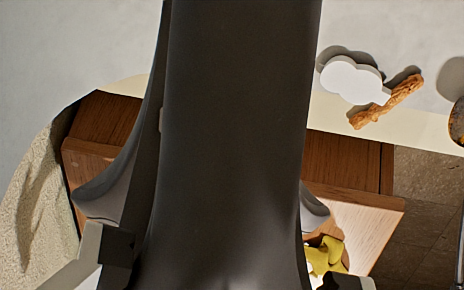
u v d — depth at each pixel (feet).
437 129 2.392
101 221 0.895
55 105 2.126
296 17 0.464
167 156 0.512
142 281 0.558
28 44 1.833
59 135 2.744
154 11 2.080
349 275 0.636
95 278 0.541
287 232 0.533
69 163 2.689
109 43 2.114
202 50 0.466
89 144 2.643
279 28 0.459
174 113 0.496
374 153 2.784
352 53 2.153
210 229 0.496
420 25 2.005
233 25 0.453
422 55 2.105
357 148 2.791
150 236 0.550
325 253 2.816
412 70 2.168
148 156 0.675
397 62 2.150
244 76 0.462
